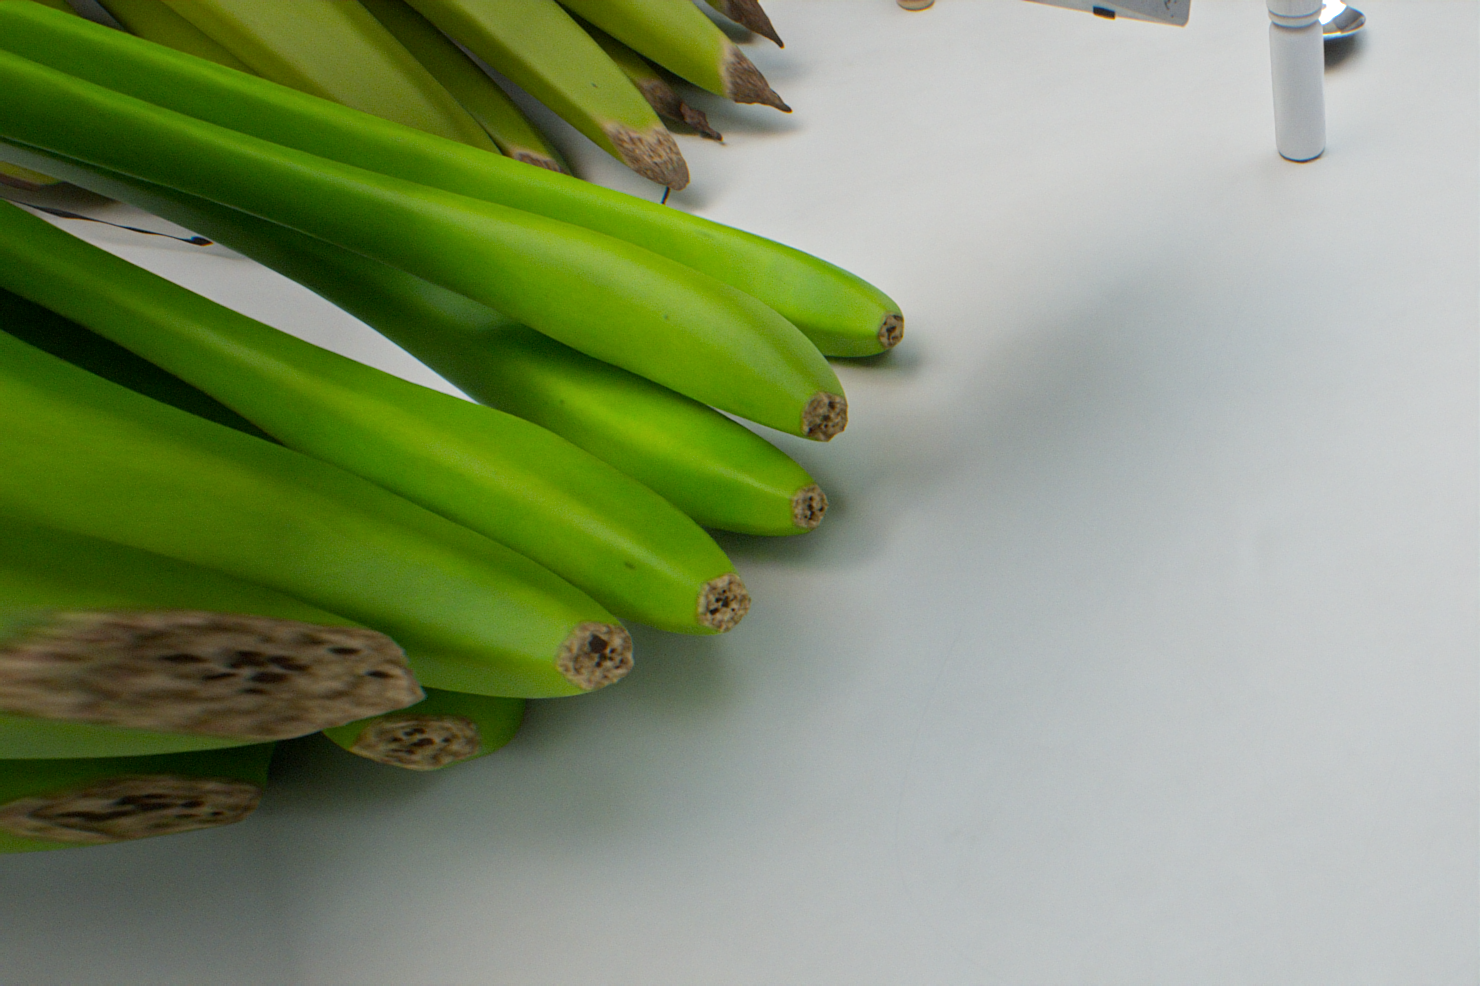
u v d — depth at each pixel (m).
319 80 0.344
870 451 0.323
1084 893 0.247
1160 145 0.405
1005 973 0.238
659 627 0.249
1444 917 0.242
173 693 0.176
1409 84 0.426
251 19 0.342
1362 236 0.371
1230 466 0.316
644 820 0.259
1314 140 0.388
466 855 0.255
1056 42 0.455
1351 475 0.313
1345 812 0.256
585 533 0.239
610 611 0.244
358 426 0.244
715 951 0.241
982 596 0.293
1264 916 0.243
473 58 0.429
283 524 0.210
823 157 0.413
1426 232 0.371
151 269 0.356
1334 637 0.283
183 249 0.362
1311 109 0.375
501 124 0.378
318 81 0.344
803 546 0.304
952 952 0.241
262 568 0.207
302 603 0.191
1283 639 0.283
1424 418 0.324
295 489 0.217
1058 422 0.327
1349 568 0.295
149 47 0.262
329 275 0.278
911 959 0.240
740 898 0.248
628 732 0.273
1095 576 0.295
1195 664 0.279
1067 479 0.314
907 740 0.269
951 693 0.276
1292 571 0.295
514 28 0.363
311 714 0.183
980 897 0.247
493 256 0.263
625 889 0.249
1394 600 0.289
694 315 0.270
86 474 0.212
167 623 0.175
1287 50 0.352
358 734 0.235
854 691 0.278
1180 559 0.298
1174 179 0.392
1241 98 0.423
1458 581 0.292
